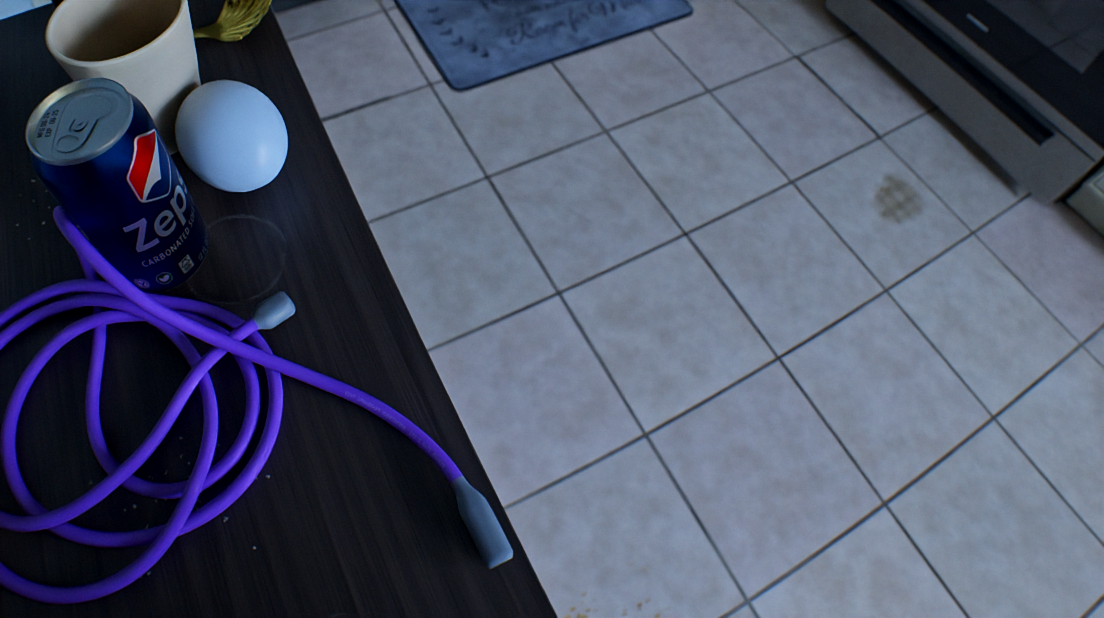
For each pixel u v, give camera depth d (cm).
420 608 27.4
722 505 103.2
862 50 172.2
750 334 122.5
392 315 36.6
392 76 166.1
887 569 95.1
